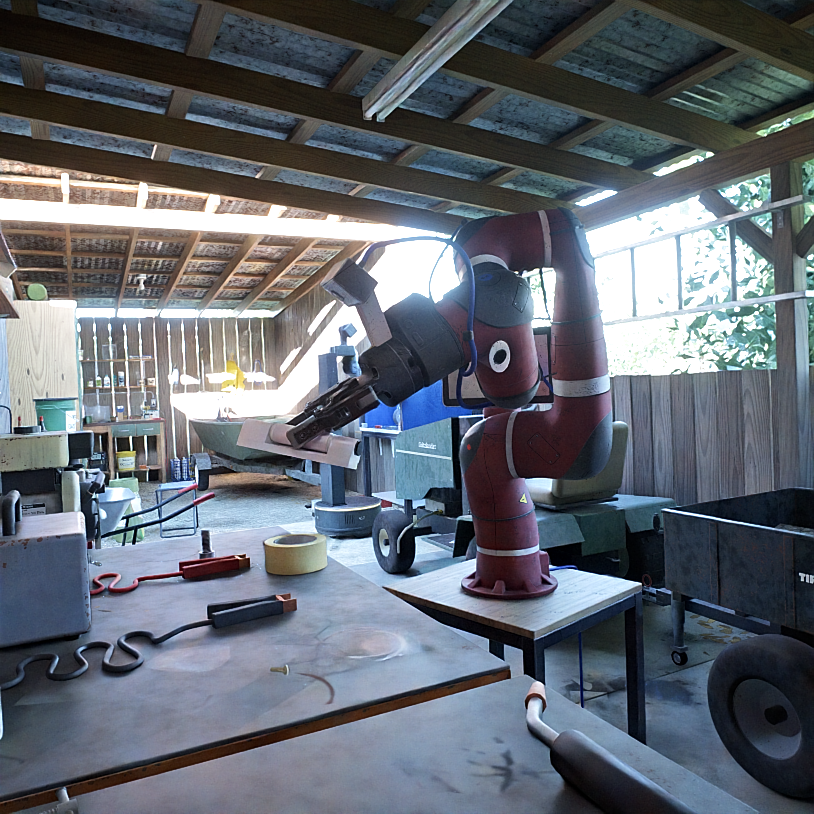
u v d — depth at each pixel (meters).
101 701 0.729
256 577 1.205
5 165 4.759
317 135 3.494
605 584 1.455
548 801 0.521
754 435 3.182
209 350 9.680
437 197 3.874
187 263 6.918
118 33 2.602
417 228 4.535
